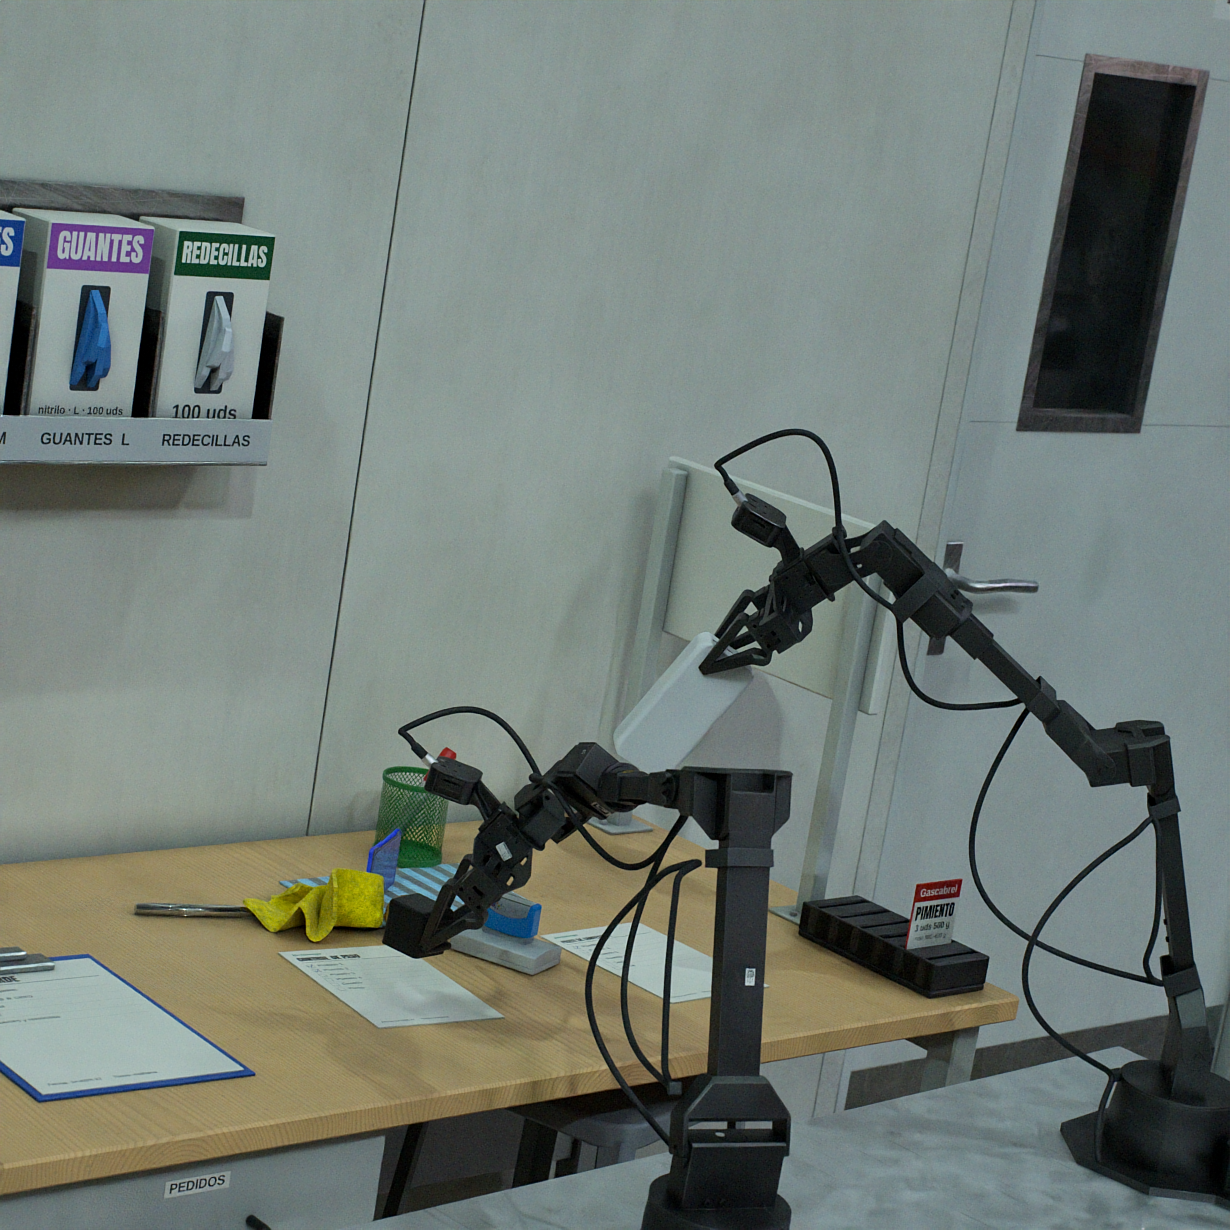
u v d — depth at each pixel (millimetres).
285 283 3458
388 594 3671
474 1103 2984
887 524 3068
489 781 3854
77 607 3390
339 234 3489
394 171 3517
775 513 3069
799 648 3686
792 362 4010
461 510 3711
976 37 4077
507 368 3700
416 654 3723
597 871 3712
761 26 3824
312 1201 2919
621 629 3935
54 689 3398
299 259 3462
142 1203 2785
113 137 3266
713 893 3700
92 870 3423
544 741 3898
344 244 3497
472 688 3796
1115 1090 3169
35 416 3163
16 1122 2730
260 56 3360
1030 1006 3072
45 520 3334
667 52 3736
